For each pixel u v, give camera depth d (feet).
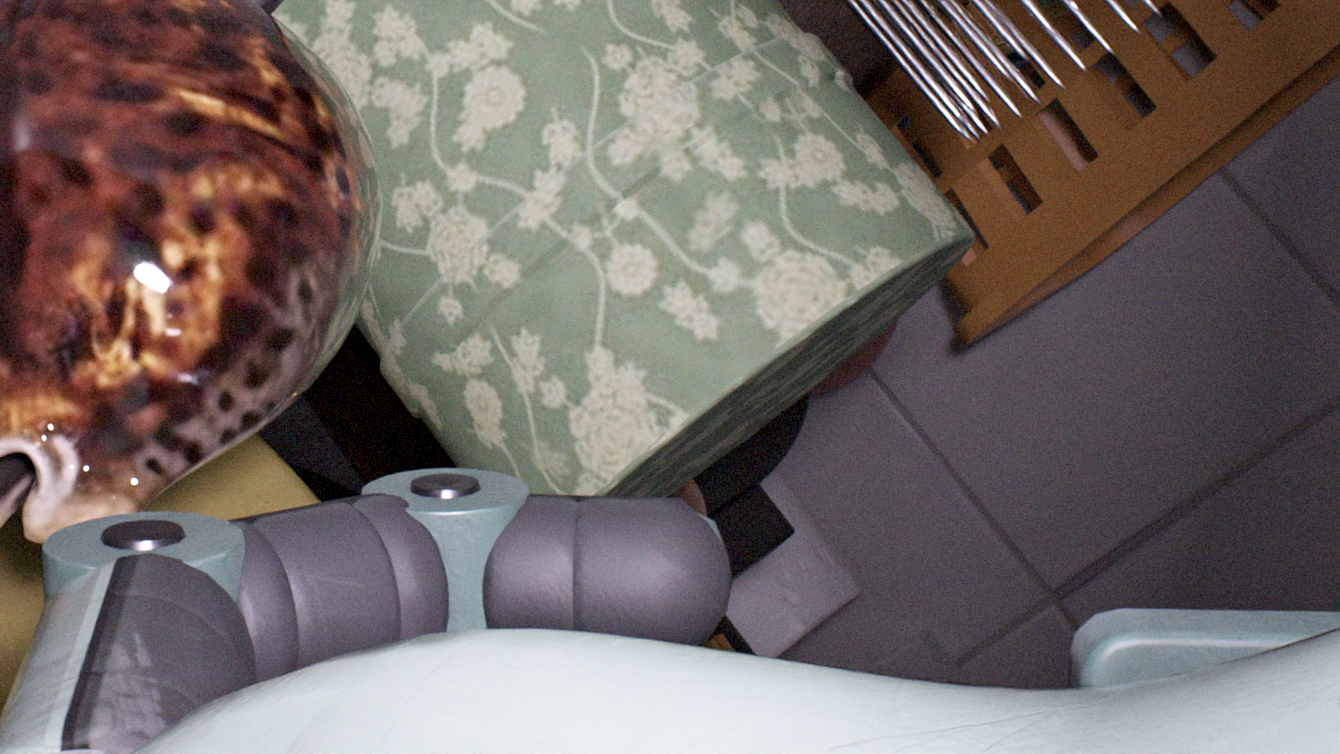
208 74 0.754
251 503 1.019
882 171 0.983
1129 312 2.500
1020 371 2.599
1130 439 2.531
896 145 1.017
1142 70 1.937
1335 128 2.315
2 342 0.718
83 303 0.715
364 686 0.314
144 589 0.453
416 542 0.514
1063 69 1.981
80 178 0.720
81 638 0.427
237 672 0.443
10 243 0.716
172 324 0.716
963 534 2.693
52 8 0.753
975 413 2.648
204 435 0.723
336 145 0.780
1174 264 2.455
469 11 0.978
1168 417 2.497
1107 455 2.553
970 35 1.112
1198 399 2.471
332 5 0.998
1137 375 2.510
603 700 0.290
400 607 0.508
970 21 1.283
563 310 0.951
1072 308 2.542
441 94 0.977
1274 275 2.388
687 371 0.930
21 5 0.758
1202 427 2.475
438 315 0.985
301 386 0.751
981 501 2.668
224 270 0.722
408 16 0.984
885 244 0.953
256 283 0.726
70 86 0.734
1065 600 2.627
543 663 0.302
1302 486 2.418
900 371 2.700
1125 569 2.570
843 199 0.959
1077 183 1.985
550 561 0.517
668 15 0.984
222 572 0.483
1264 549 2.460
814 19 1.753
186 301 0.717
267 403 0.734
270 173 0.742
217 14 0.784
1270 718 0.239
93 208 0.718
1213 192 2.410
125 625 0.429
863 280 0.939
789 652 2.892
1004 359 2.609
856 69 2.033
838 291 0.935
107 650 0.415
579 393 0.950
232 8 0.797
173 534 0.492
